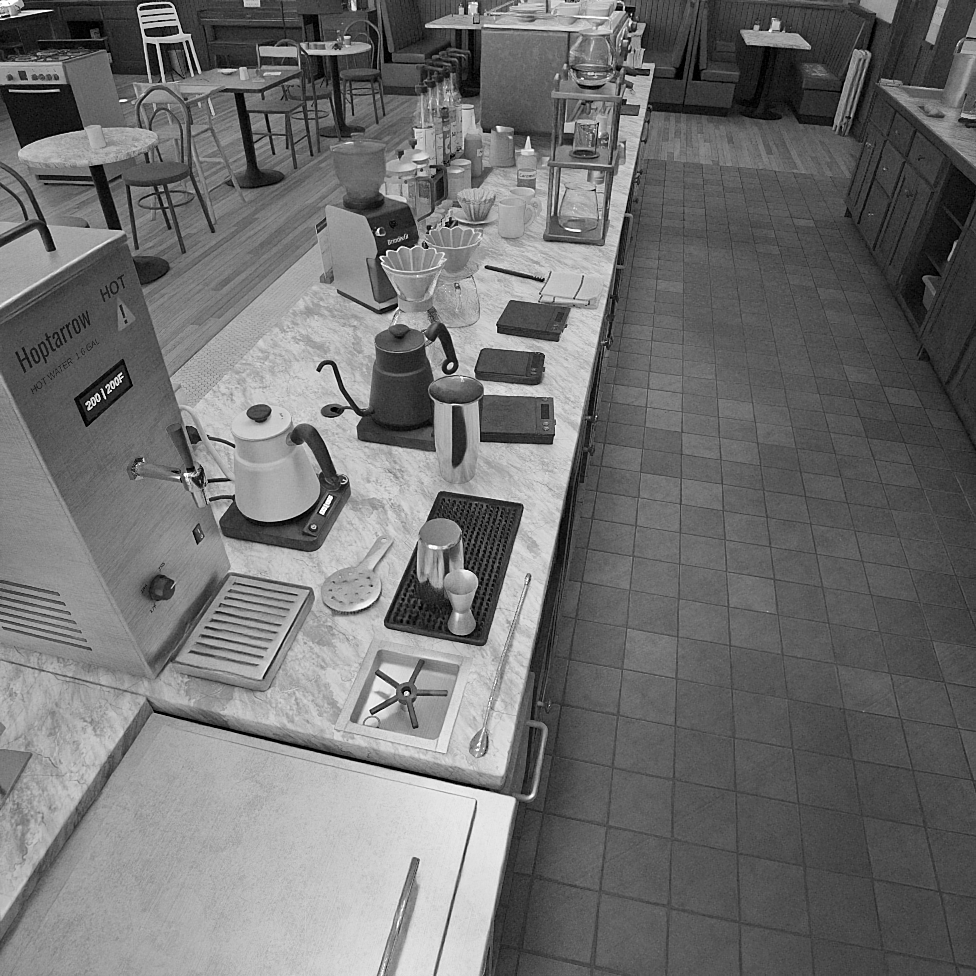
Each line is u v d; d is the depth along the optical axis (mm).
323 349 1593
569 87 1900
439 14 8485
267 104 5675
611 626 2154
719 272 4240
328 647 962
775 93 8230
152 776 819
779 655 2074
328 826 779
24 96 5008
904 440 2928
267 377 1499
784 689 1983
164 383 834
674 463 2783
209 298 3883
